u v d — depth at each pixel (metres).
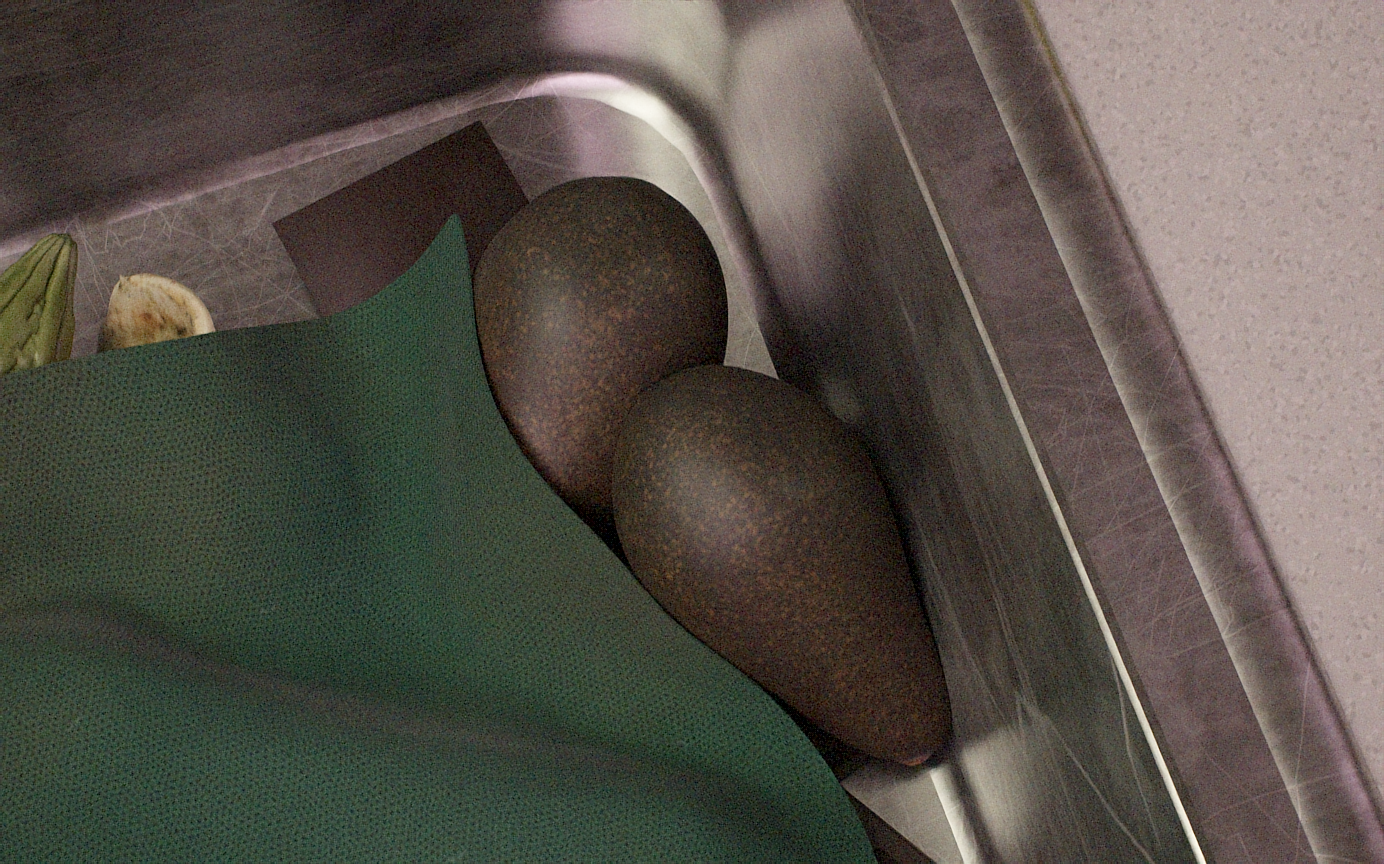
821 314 0.849
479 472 0.832
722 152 0.908
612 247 0.829
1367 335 0.710
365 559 0.858
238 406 0.839
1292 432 0.702
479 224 0.900
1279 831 0.667
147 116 0.882
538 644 0.835
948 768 0.848
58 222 0.907
